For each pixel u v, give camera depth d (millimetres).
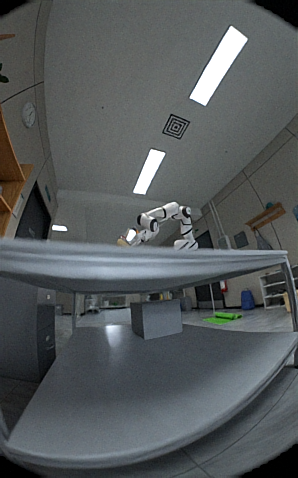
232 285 2743
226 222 3084
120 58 915
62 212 3679
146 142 2089
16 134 947
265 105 1238
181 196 3477
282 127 1478
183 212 1224
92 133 1839
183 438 125
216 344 645
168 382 372
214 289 3251
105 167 2505
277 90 942
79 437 116
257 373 272
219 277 1027
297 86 715
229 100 1333
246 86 1071
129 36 672
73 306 1475
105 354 676
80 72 998
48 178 2146
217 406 197
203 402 229
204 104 1436
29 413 142
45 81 974
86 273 248
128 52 854
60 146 1935
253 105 1304
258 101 1219
